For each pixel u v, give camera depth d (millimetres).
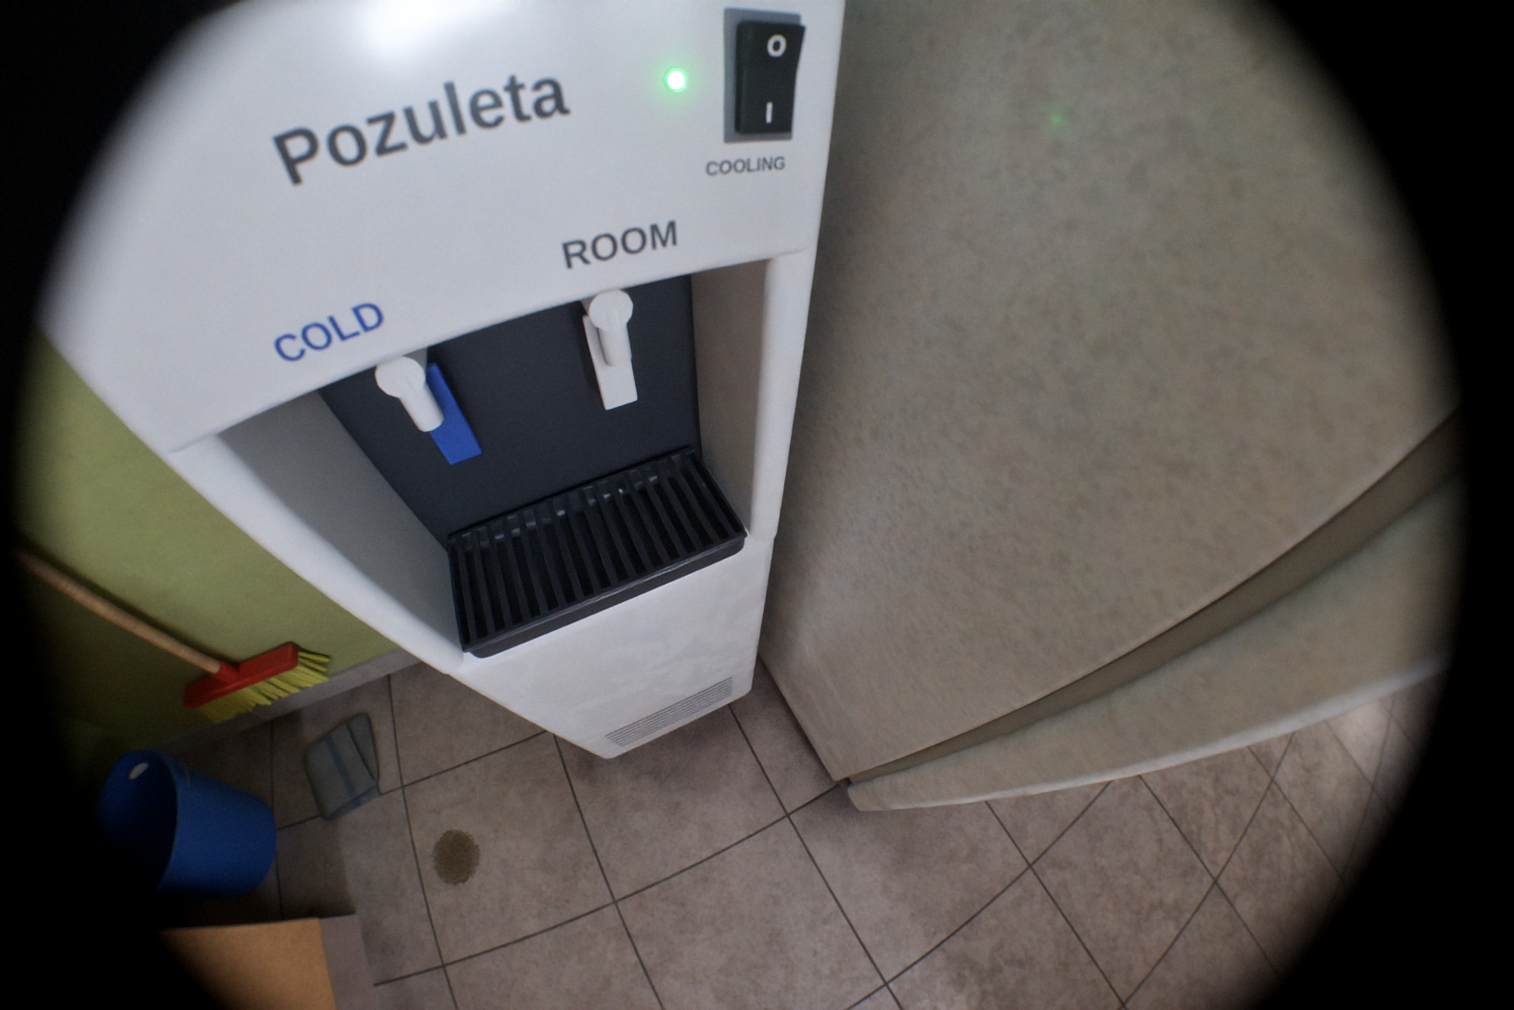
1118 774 182
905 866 635
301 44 65
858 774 607
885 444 283
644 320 303
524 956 526
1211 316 100
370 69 79
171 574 419
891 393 259
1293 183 66
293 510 167
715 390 334
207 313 93
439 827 641
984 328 183
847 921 583
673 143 135
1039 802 686
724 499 379
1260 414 96
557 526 354
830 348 297
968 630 267
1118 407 141
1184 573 133
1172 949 478
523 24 89
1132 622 159
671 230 159
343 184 95
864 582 373
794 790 722
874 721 455
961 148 153
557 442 342
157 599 423
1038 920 555
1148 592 149
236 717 648
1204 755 137
